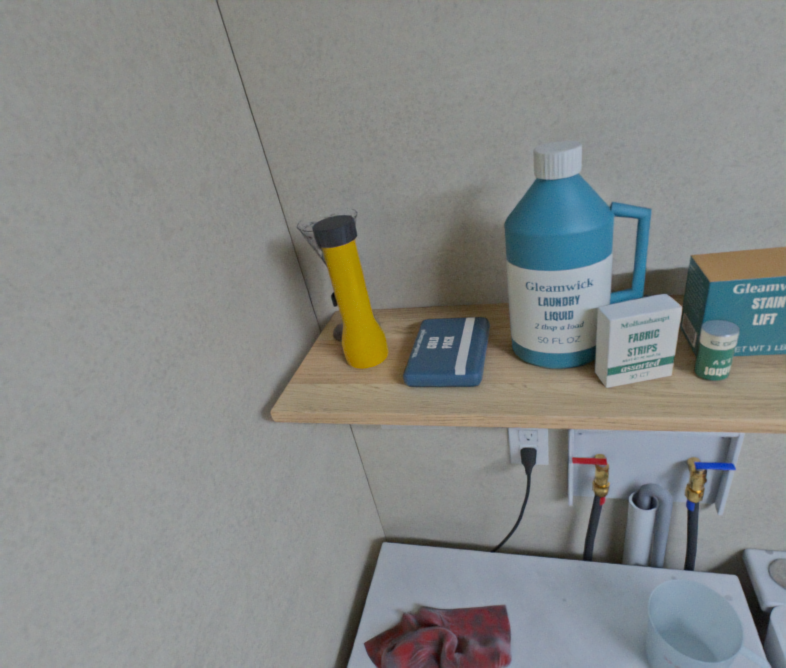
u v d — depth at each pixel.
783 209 0.606
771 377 0.527
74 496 0.414
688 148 0.591
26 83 0.383
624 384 0.559
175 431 0.529
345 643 0.952
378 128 0.657
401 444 0.999
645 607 0.847
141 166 0.492
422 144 0.656
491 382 0.604
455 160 0.659
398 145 0.664
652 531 0.912
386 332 0.750
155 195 0.509
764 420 0.482
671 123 0.581
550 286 0.539
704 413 0.502
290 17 0.605
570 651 0.812
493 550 1.045
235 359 0.635
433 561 0.991
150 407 0.496
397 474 1.055
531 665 0.805
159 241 0.513
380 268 0.778
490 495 1.027
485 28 0.568
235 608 0.623
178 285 0.538
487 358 0.647
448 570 0.969
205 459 0.575
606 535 1.019
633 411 0.521
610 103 0.583
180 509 0.534
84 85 0.432
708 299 0.530
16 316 0.372
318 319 0.863
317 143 0.687
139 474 0.481
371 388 0.638
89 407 0.430
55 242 0.403
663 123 0.582
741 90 0.548
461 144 0.645
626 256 0.681
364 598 1.055
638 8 0.528
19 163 0.377
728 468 0.796
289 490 0.760
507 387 0.591
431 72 0.606
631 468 0.891
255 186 0.688
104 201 0.449
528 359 0.613
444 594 0.930
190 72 0.564
